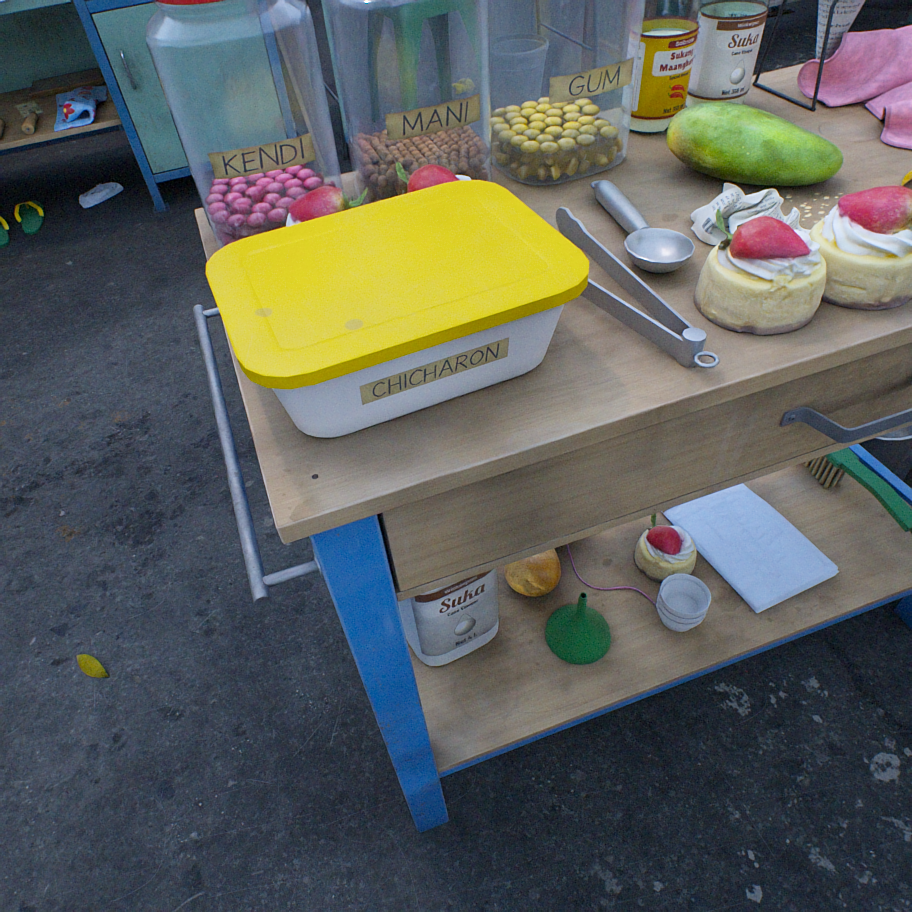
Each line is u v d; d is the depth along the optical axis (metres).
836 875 0.858
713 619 0.901
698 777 0.951
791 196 0.596
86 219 2.371
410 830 0.938
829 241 0.473
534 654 0.890
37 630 1.220
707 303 0.483
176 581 1.266
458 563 0.512
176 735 1.062
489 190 0.492
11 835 0.982
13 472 1.513
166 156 2.244
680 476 0.530
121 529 1.367
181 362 1.739
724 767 0.957
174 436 1.545
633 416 0.431
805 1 3.276
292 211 0.549
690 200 0.609
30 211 2.434
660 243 0.548
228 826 0.963
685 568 0.925
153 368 1.732
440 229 0.462
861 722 0.982
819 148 0.577
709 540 0.970
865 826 0.892
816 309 0.470
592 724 1.015
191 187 2.472
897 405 0.565
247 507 0.533
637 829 0.914
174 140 2.219
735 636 0.882
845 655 1.051
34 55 2.451
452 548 0.496
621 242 0.571
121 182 2.564
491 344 0.421
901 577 0.918
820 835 0.890
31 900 0.922
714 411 0.486
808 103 0.728
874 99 0.700
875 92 0.701
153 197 2.314
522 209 0.468
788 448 0.555
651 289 0.488
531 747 1.000
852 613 0.918
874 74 0.705
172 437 1.544
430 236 0.456
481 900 0.874
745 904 0.846
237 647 1.159
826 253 0.473
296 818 0.962
